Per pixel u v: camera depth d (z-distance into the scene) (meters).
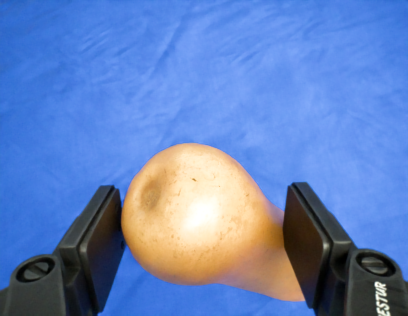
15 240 0.364
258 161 0.366
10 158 0.390
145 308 0.336
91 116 0.396
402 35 0.392
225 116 0.383
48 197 0.374
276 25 0.409
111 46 0.419
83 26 0.431
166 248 0.093
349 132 0.367
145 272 0.345
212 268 0.096
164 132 0.384
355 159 0.358
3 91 0.415
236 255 0.099
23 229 0.367
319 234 0.086
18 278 0.075
